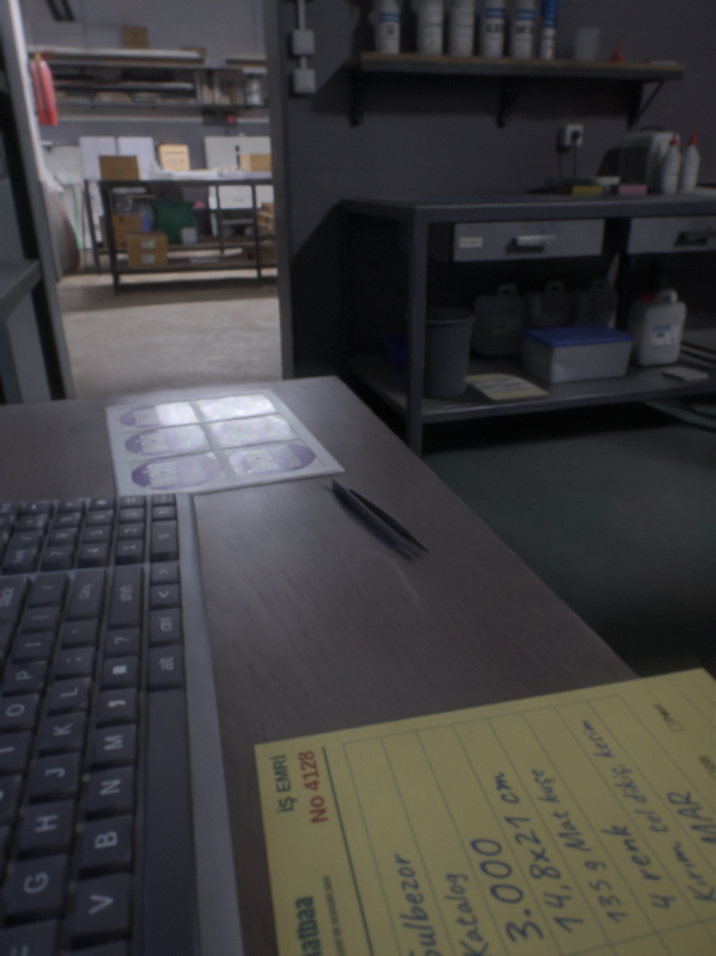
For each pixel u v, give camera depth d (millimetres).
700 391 2538
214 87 10540
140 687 301
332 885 232
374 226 2799
